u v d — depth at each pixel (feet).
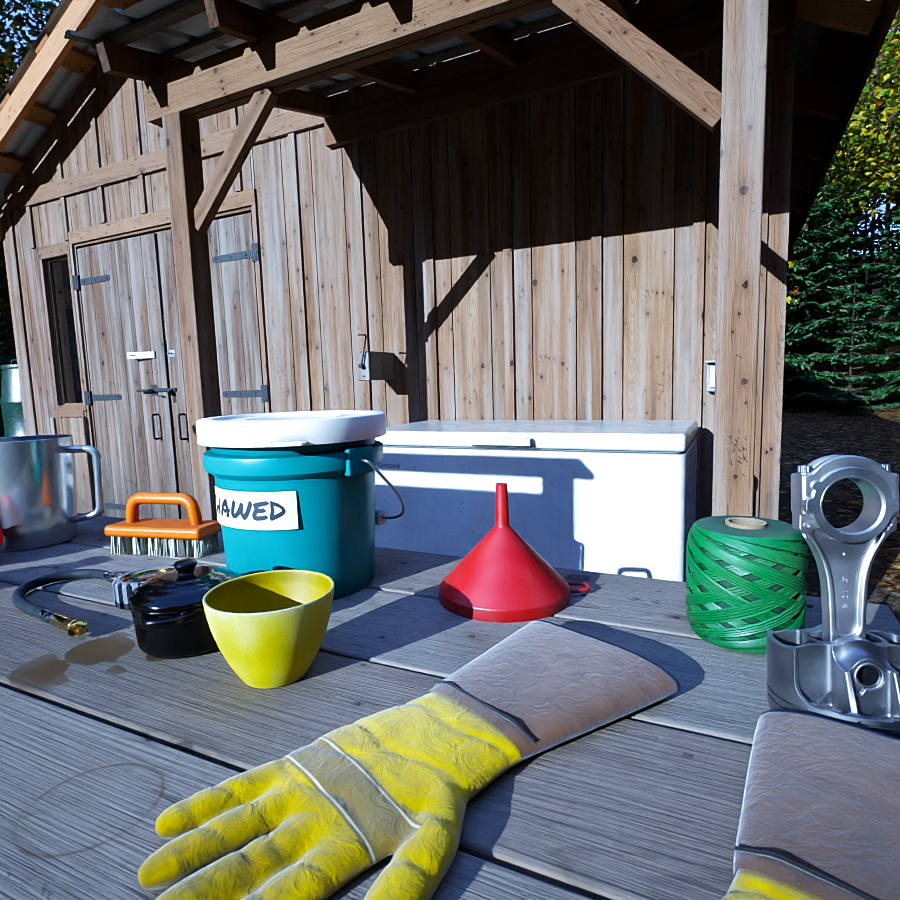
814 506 1.241
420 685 1.485
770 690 1.308
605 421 7.925
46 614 1.945
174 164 6.837
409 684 1.492
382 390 10.162
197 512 2.726
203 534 2.667
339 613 1.971
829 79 9.114
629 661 1.404
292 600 1.693
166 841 0.998
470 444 6.867
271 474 1.929
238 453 1.973
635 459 6.177
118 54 6.427
